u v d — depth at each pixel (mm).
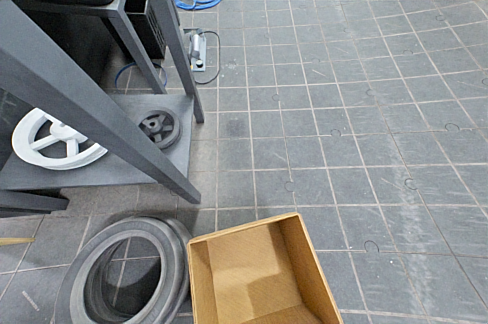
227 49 1107
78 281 511
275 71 1033
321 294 446
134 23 1155
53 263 671
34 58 150
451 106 915
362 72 1017
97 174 585
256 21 1206
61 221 724
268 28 1180
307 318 520
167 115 624
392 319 603
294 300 612
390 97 946
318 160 813
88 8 551
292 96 960
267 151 833
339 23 1180
